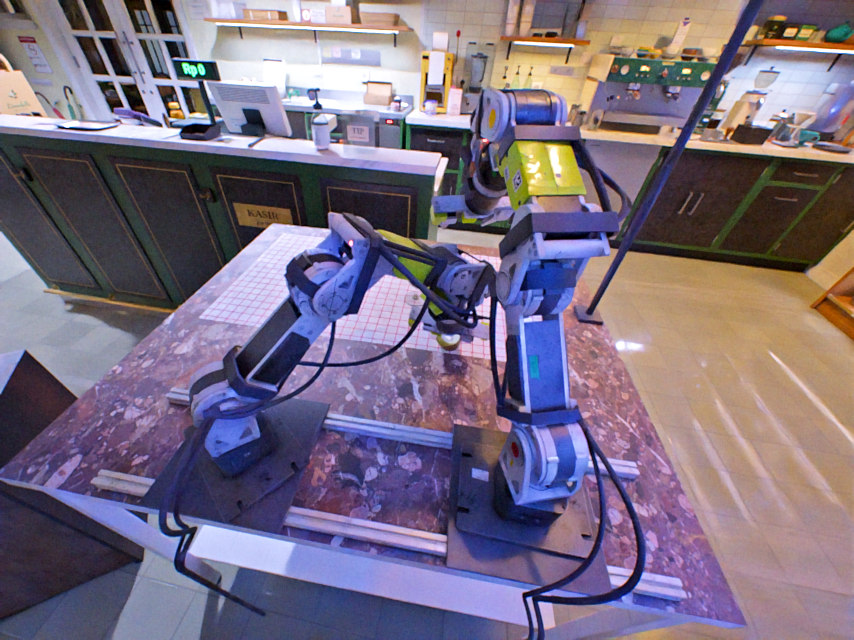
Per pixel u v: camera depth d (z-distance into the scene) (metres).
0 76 1.574
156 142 1.221
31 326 1.899
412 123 2.573
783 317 2.282
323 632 0.974
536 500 0.395
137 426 0.550
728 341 2.062
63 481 0.478
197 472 0.472
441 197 0.527
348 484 0.494
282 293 0.849
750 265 2.845
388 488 0.492
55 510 0.801
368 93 2.963
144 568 1.070
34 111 1.625
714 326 2.172
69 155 1.362
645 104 2.430
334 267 0.367
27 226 1.683
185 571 0.396
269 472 0.468
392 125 2.745
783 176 2.349
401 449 0.540
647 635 0.998
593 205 0.328
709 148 2.301
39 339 1.824
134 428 0.547
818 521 1.267
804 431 1.578
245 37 2.909
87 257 1.761
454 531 0.429
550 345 0.380
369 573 0.906
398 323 0.779
